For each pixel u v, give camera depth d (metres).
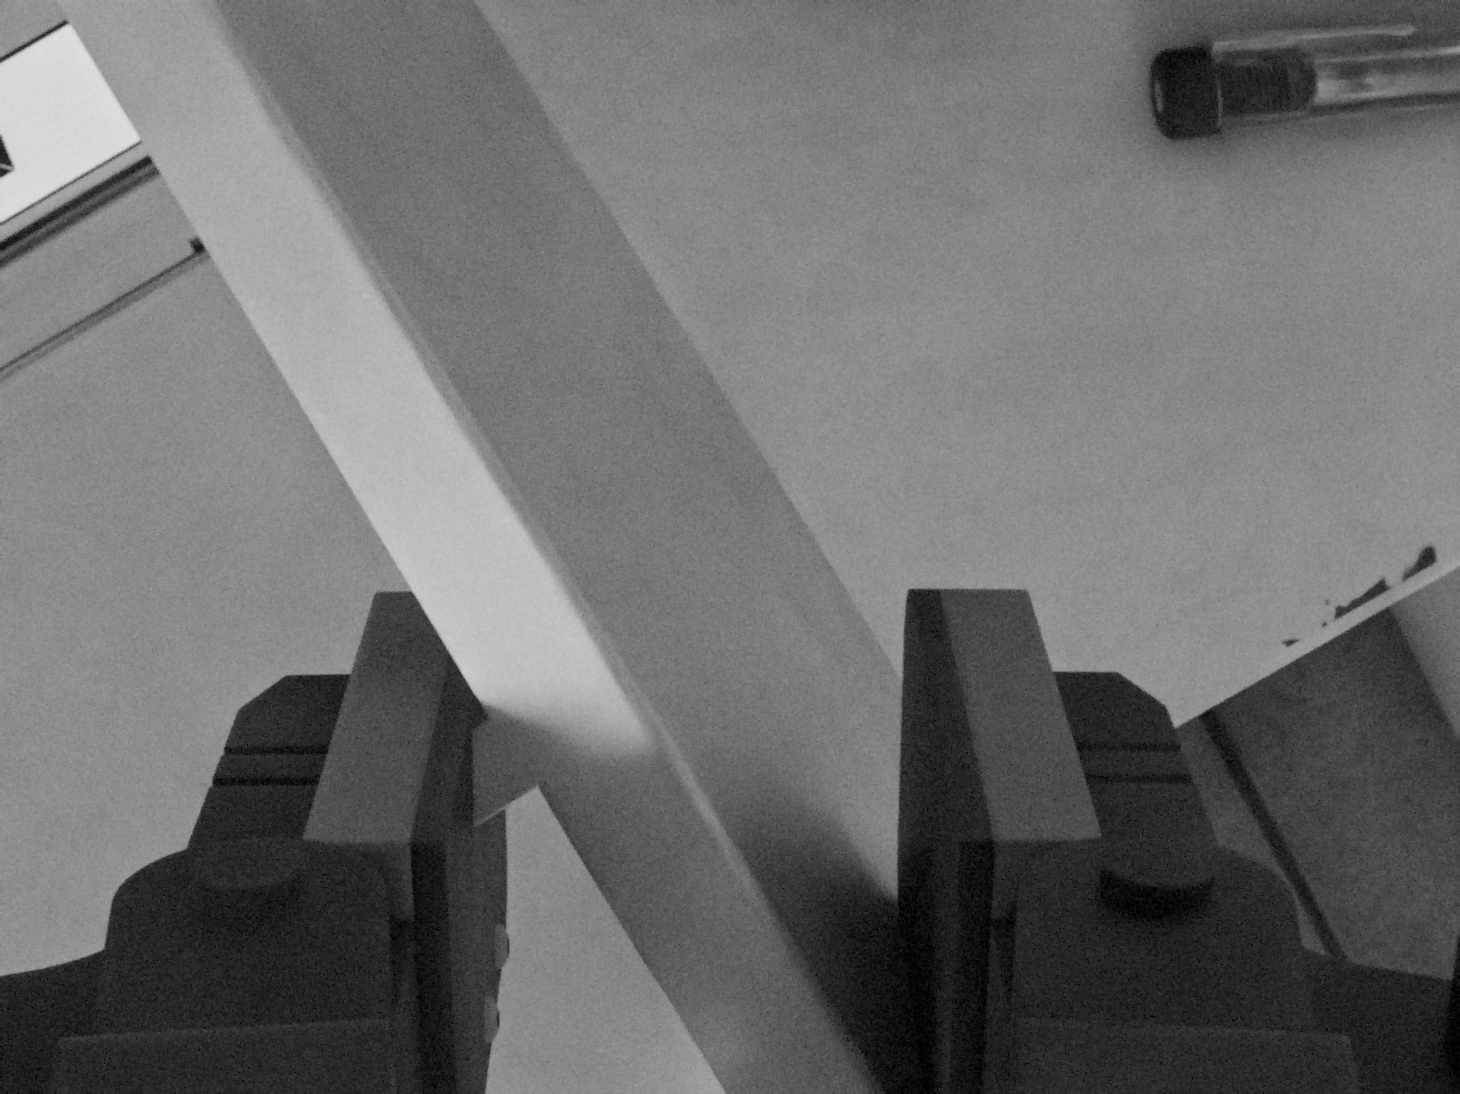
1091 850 0.125
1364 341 0.511
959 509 0.518
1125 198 0.508
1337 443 0.514
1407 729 1.312
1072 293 0.511
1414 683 1.309
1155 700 0.153
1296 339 0.512
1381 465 0.515
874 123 0.507
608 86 0.507
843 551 0.519
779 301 0.513
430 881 0.130
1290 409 0.513
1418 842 1.320
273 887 0.120
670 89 0.507
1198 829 0.139
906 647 0.161
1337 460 0.515
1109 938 0.118
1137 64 0.504
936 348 0.513
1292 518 0.517
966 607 0.155
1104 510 0.517
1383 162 0.506
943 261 0.511
